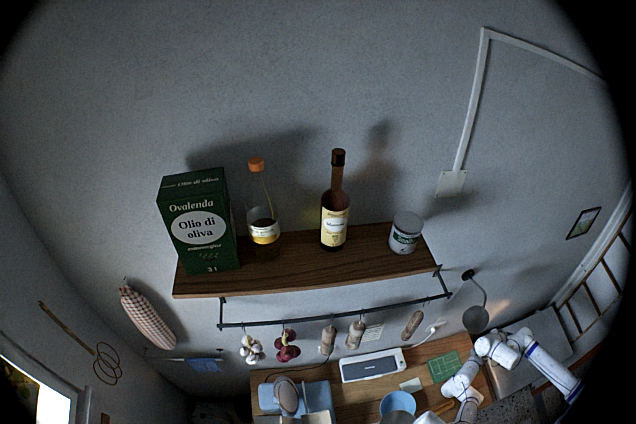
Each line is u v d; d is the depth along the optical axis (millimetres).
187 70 558
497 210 956
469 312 1121
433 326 1534
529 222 1043
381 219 909
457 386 1177
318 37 546
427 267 775
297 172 765
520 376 1393
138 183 725
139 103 586
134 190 737
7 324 540
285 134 691
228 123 655
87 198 729
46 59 448
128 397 1189
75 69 491
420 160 777
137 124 619
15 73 434
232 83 594
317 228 903
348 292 1158
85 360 937
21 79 452
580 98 640
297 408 1339
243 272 785
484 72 606
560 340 1498
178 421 1712
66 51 455
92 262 906
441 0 486
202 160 709
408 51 574
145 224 820
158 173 715
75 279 963
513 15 488
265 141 697
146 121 618
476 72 601
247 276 775
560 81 606
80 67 492
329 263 802
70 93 525
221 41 529
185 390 1961
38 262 779
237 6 483
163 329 1114
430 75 615
